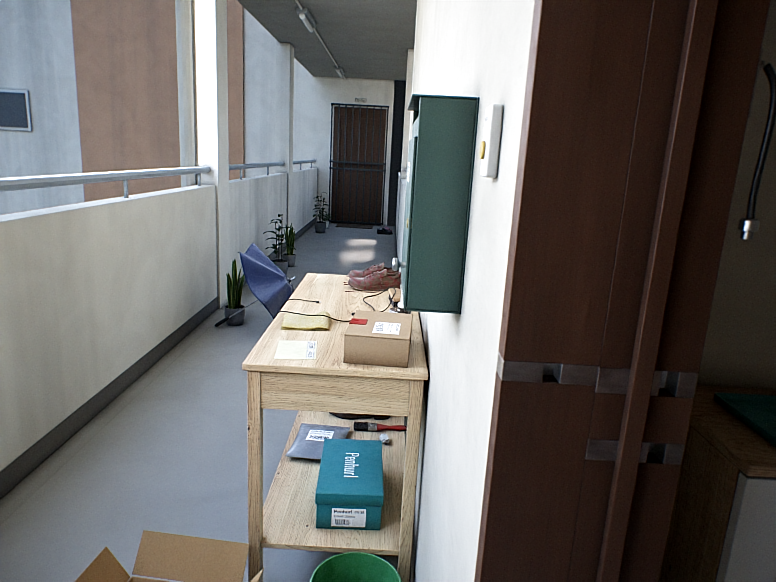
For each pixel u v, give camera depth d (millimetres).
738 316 1016
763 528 776
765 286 1003
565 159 541
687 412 599
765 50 913
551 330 581
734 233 982
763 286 1003
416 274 917
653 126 533
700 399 966
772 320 1017
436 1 2006
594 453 612
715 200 548
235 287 4173
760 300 1009
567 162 542
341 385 1478
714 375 1043
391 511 1764
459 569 806
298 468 1976
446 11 1549
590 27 514
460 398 886
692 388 593
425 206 891
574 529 634
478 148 838
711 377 1044
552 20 513
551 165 543
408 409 1490
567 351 586
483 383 696
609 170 543
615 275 567
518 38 599
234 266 4154
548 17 513
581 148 539
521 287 571
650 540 636
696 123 520
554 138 537
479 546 665
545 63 522
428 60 2321
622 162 541
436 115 859
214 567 1494
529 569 647
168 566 1502
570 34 516
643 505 626
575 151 539
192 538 1526
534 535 637
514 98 603
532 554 643
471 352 802
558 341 584
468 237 893
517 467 618
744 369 1039
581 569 646
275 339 1649
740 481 774
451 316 1062
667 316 575
